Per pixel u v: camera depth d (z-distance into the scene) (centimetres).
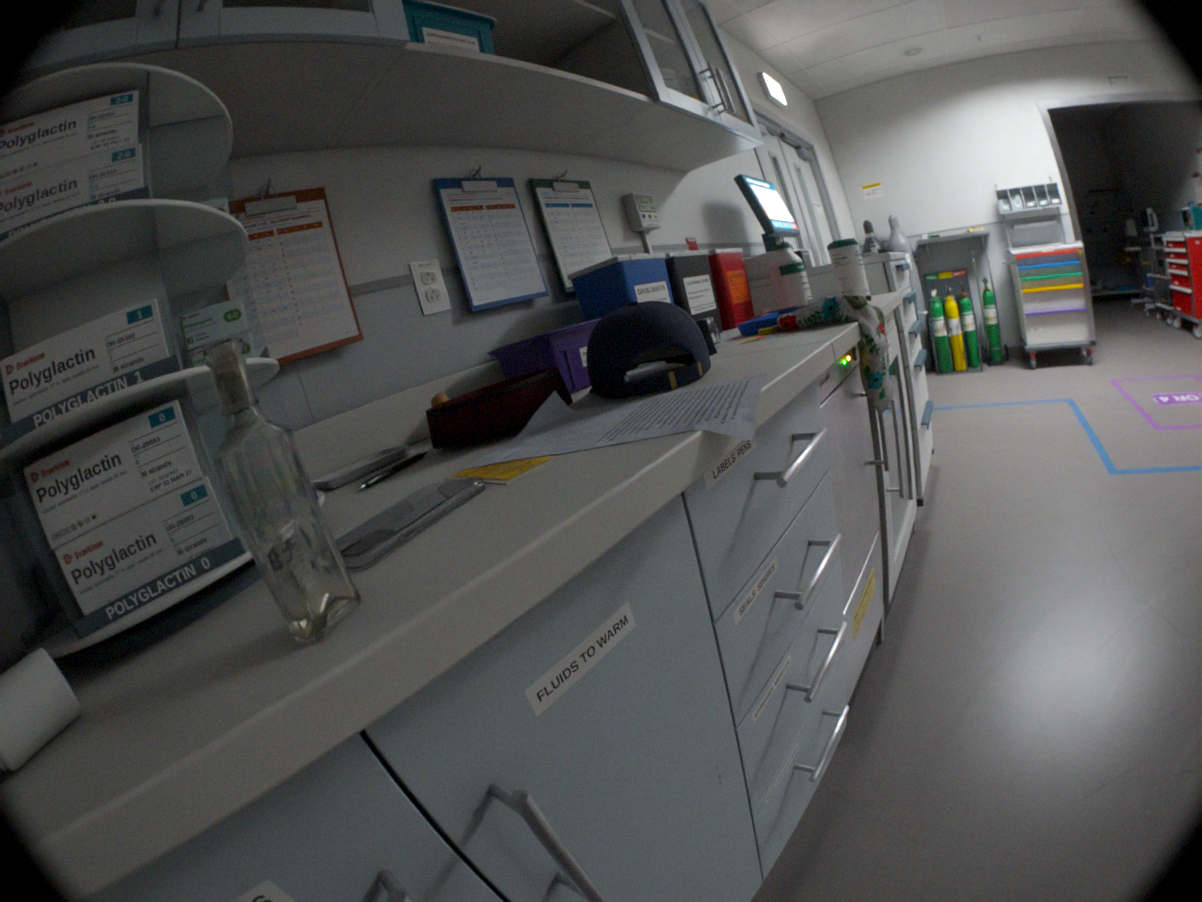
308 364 75.8
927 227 351.4
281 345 70.2
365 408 81.2
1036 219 275.5
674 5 113.3
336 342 77.7
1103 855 34.9
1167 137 201.9
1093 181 417.8
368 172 82.6
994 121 268.0
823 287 164.5
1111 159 372.2
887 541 114.6
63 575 40.5
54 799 8.2
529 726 29.0
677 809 41.1
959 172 310.7
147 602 23.2
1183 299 228.2
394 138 82.9
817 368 62.4
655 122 114.7
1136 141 275.7
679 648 41.4
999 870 46.8
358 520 42.6
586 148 123.9
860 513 94.2
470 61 64.4
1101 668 71.9
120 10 28.6
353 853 19.0
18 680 11.3
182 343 34.0
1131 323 322.2
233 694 16.8
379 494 51.6
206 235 32.3
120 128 19.9
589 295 111.7
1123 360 241.4
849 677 91.9
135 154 21.3
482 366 100.1
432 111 77.7
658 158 147.9
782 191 269.4
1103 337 310.6
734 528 49.0
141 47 25.8
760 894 64.7
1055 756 61.0
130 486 24.0
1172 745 41.6
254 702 16.0
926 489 193.1
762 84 256.4
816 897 59.9
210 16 30.8
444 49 59.5
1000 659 94.0
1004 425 223.5
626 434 45.0
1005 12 167.0
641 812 37.0
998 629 103.5
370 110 68.5
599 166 134.4
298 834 17.1
